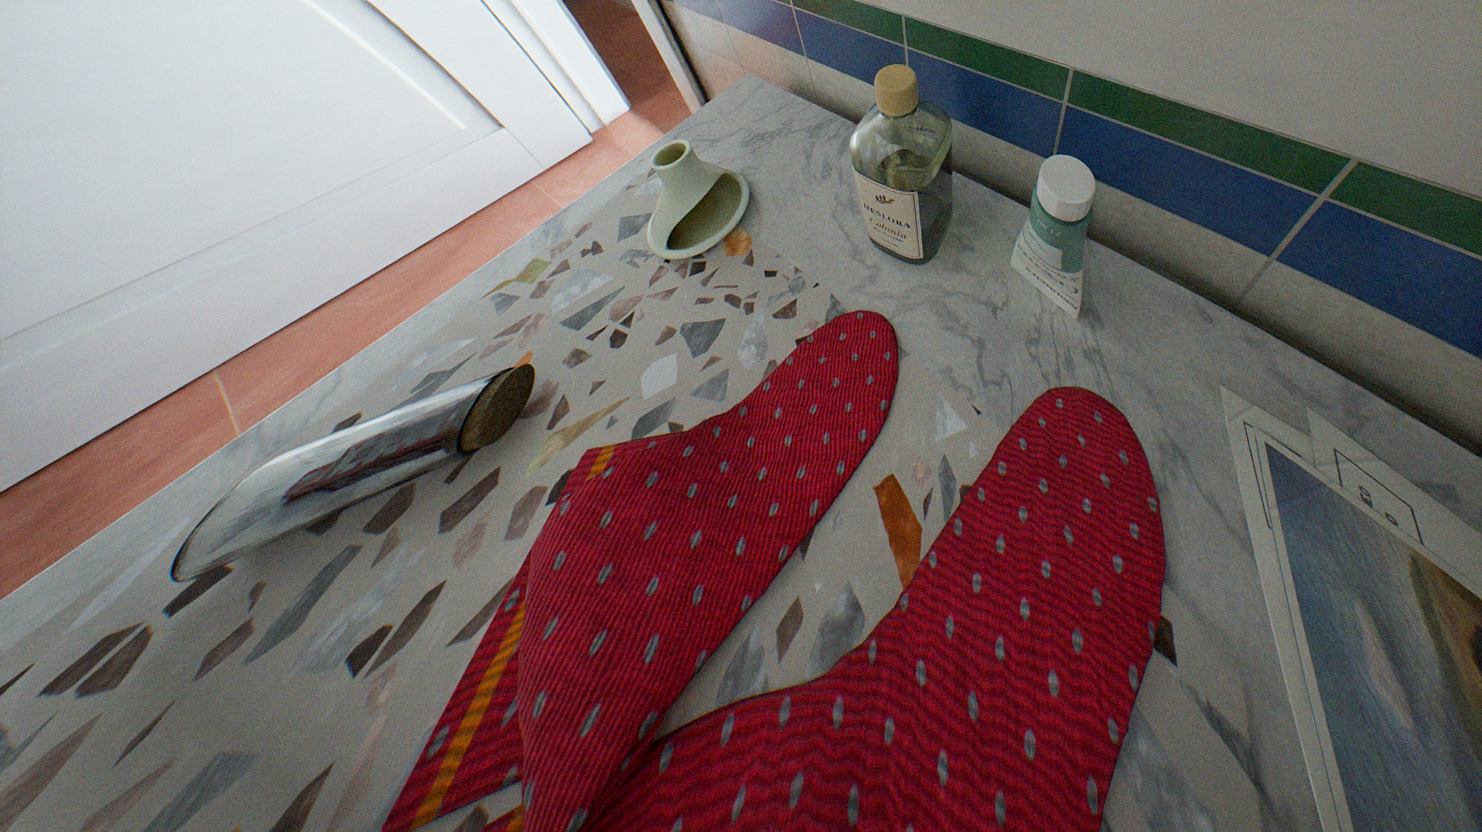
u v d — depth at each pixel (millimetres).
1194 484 233
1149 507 225
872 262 319
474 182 1215
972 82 338
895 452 239
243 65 921
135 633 240
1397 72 193
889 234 298
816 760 185
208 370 1029
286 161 990
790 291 304
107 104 860
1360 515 229
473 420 247
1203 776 187
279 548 248
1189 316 288
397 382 288
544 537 215
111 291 929
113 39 845
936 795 182
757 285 308
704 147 415
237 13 901
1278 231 263
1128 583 209
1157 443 243
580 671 195
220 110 922
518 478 248
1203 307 292
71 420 958
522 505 241
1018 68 304
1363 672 202
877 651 199
